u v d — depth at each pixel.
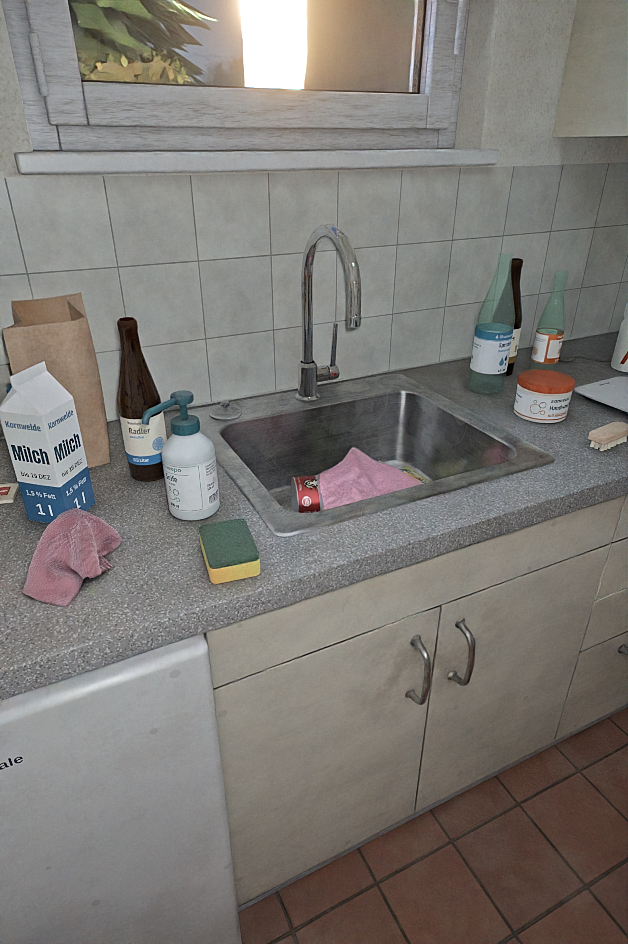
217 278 1.175
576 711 1.417
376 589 0.909
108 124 1.043
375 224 1.274
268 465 1.269
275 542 0.838
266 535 0.853
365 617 0.926
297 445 1.282
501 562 1.022
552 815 1.433
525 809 1.445
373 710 1.046
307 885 1.299
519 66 1.266
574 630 1.240
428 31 1.235
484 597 1.045
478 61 1.264
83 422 0.971
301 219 1.198
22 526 0.875
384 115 1.247
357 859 1.345
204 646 0.757
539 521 0.949
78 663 0.676
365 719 1.047
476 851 1.361
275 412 1.236
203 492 0.866
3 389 1.093
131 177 1.035
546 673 1.269
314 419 1.277
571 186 1.459
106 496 0.948
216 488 0.889
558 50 1.290
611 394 1.276
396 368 1.466
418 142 1.329
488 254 1.439
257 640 0.843
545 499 0.938
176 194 1.078
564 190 1.455
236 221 1.144
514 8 1.208
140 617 0.707
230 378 1.281
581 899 1.279
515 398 1.226
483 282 1.469
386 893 1.286
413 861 1.342
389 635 0.973
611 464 1.039
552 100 1.336
